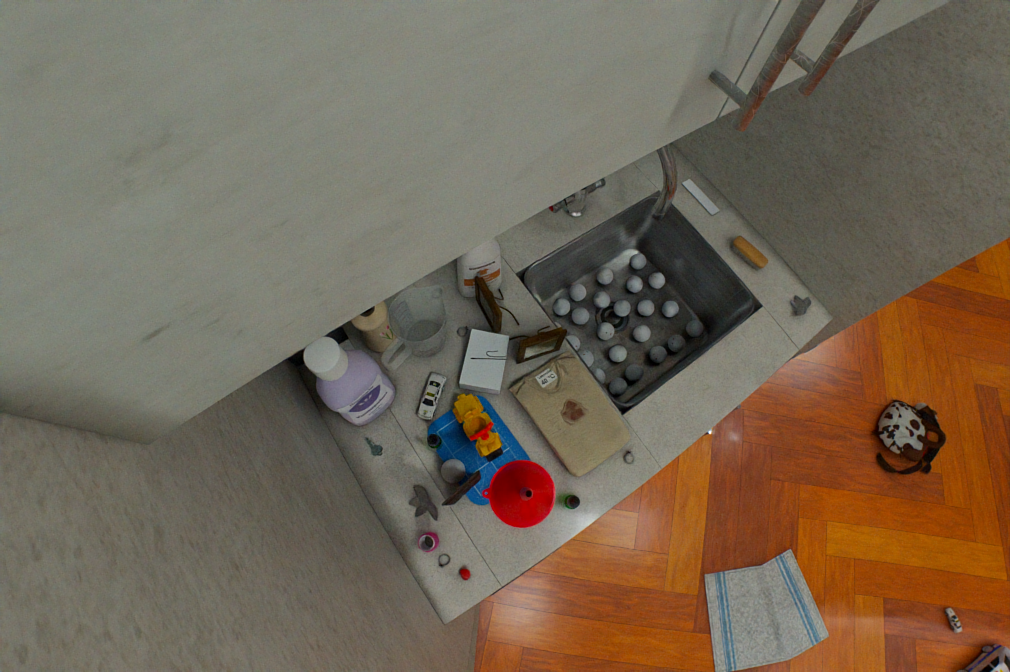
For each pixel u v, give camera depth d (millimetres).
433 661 560
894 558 1567
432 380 877
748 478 1692
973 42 504
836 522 1623
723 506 1655
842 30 281
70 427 214
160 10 104
